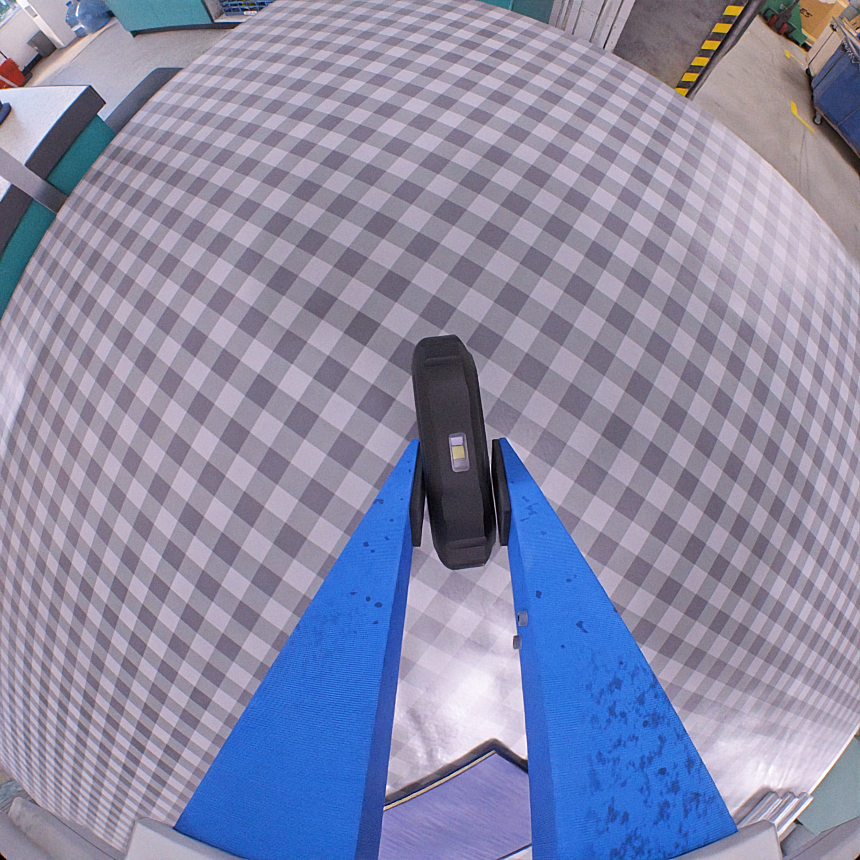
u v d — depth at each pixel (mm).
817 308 229
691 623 214
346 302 229
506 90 242
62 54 1335
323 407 225
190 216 236
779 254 233
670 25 726
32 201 227
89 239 237
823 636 208
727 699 207
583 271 230
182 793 202
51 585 216
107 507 221
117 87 1216
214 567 219
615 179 236
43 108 194
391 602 63
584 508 220
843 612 209
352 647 55
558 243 232
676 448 222
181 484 222
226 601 217
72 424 226
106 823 191
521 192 234
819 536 216
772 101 1192
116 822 192
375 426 224
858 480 218
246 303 230
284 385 226
